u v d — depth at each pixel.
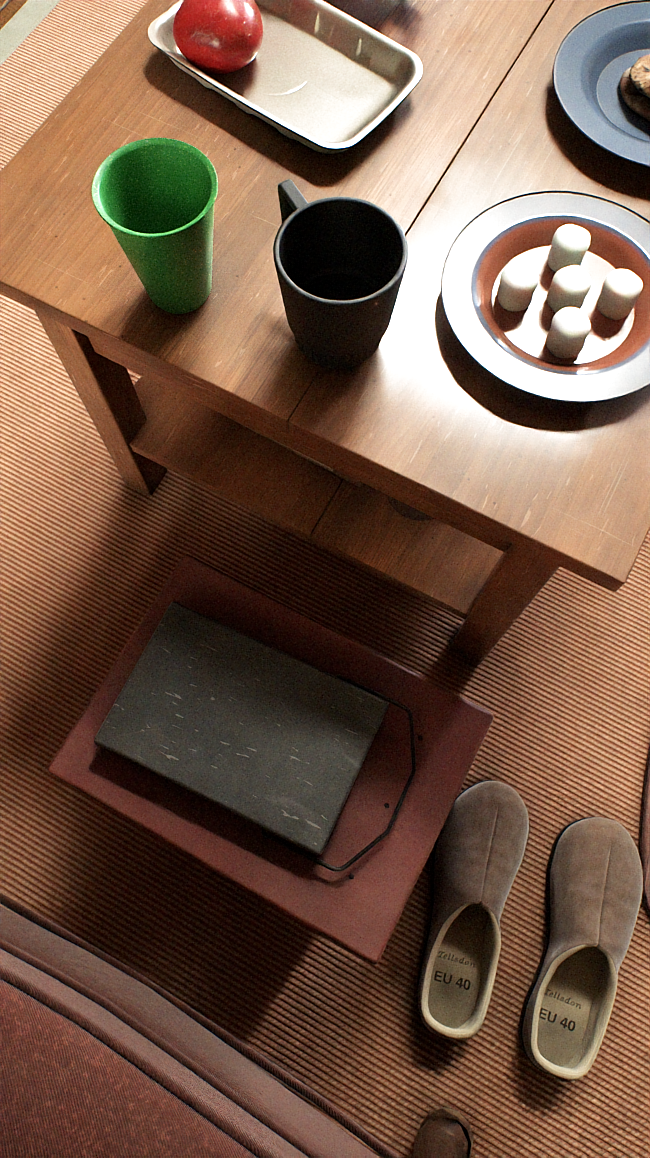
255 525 1.072
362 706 0.741
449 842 0.896
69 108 0.702
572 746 0.978
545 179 0.677
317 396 0.609
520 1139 0.846
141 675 0.750
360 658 0.788
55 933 0.664
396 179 0.677
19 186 0.674
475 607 0.843
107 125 0.696
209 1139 0.459
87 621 1.029
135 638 0.794
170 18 0.709
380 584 1.046
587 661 1.013
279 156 0.685
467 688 1.001
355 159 0.684
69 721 0.987
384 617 1.031
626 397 0.609
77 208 0.666
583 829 0.908
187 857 0.936
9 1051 0.468
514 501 0.581
